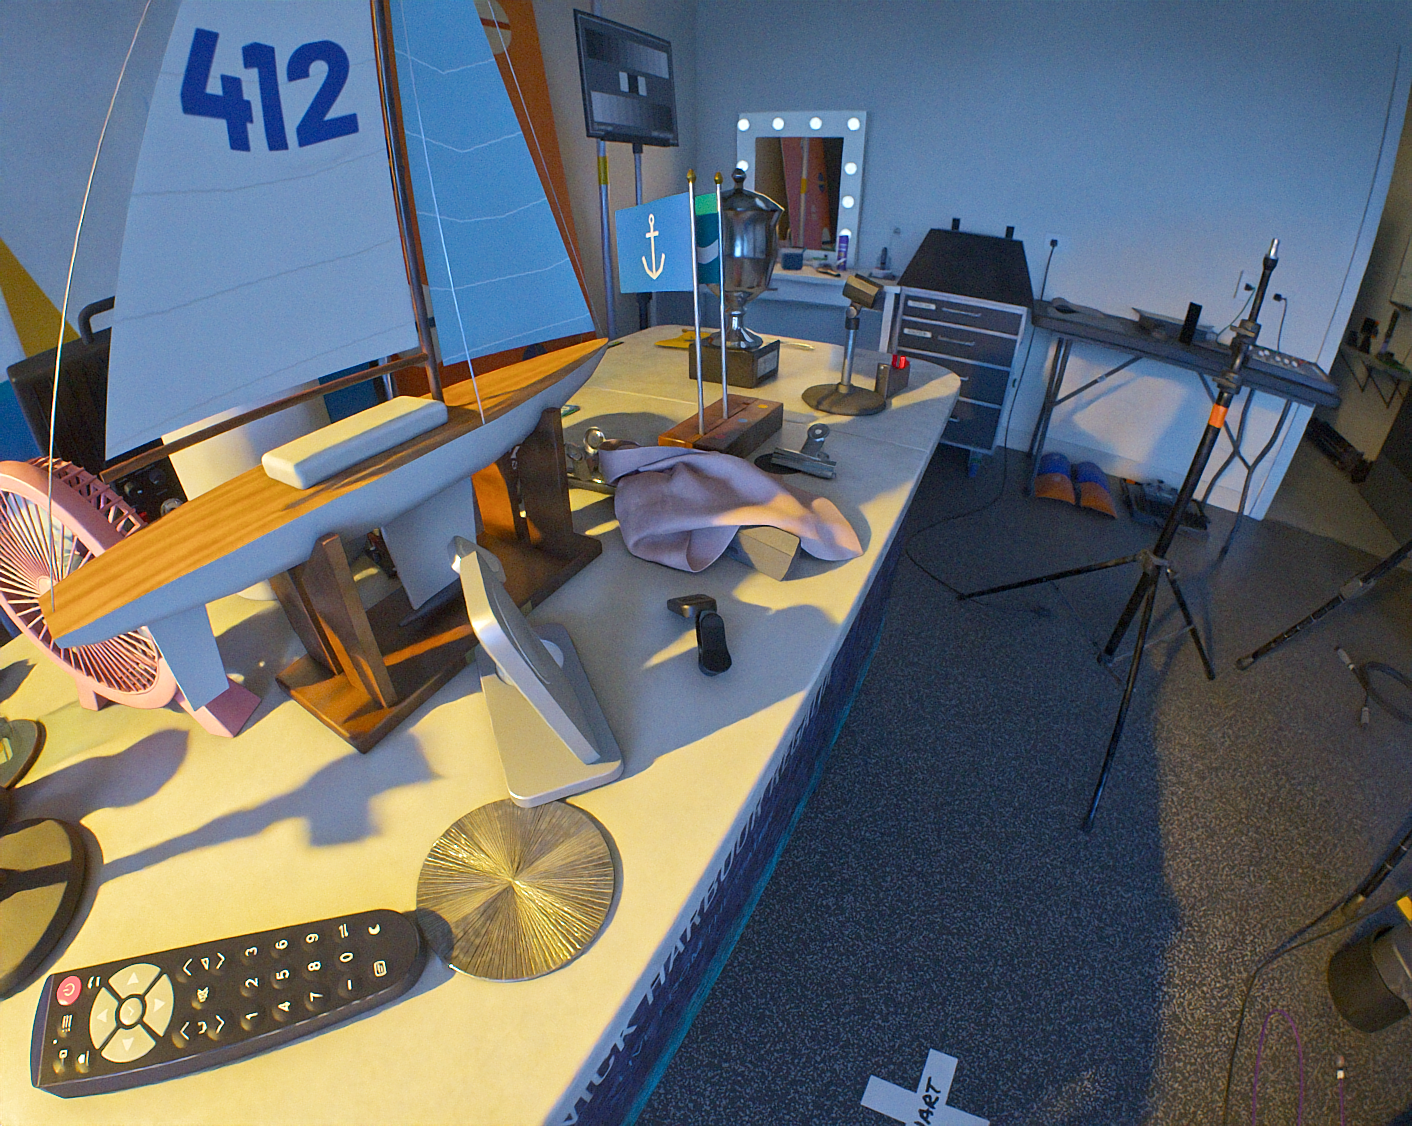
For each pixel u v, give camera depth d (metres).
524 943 0.242
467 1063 0.199
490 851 0.279
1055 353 2.258
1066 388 2.411
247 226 0.227
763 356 0.883
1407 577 1.814
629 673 0.390
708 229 0.588
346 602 0.285
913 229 2.369
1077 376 2.356
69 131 0.567
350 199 0.266
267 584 0.438
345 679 0.362
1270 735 1.203
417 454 0.311
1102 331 1.749
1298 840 0.955
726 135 2.495
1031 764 1.203
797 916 0.959
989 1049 0.748
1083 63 1.640
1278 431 1.626
